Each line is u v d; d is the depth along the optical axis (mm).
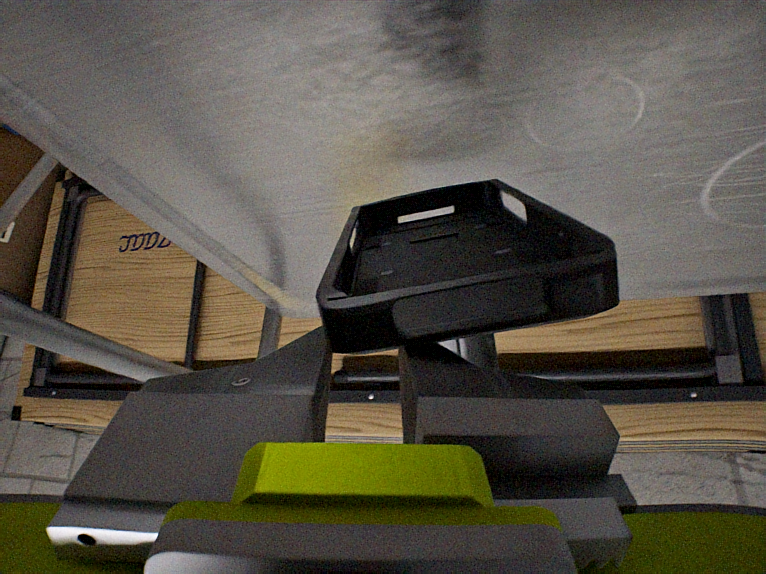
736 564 79
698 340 836
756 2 219
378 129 313
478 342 200
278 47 257
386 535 60
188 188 389
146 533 72
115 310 1254
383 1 229
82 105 303
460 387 108
